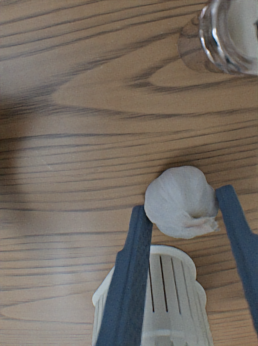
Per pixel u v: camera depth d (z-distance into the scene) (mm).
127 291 78
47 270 157
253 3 65
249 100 128
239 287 151
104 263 152
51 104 135
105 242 149
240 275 64
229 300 153
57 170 142
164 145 135
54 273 157
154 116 133
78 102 134
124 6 124
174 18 124
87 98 133
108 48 128
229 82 127
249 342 160
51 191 144
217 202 107
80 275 156
